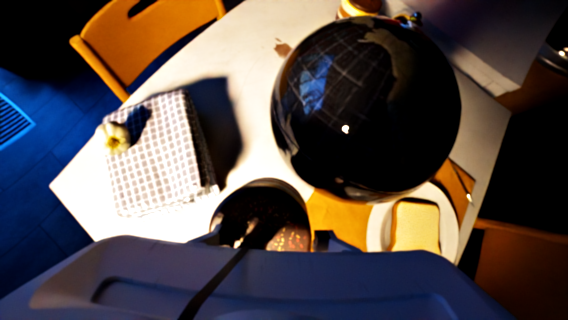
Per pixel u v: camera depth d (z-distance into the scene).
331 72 0.149
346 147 0.152
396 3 0.528
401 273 0.091
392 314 0.070
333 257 0.107
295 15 0.459
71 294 0.065
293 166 0.204
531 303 0.403
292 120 0.175
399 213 0.337
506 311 0.069
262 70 0.412
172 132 0.295
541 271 0.410
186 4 0.539
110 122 0.252
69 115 1.113
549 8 0.560
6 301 0.058
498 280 0.450
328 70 0.150
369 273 0.093
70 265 0.075
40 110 1.106
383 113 0.136
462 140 0.412
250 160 0.364
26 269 0.891
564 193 1.236
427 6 0.523
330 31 0.163
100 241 0.099
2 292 0.866
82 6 1.141
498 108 0.448
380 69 0.135
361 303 0.077
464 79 0.461
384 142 0.141
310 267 0.099
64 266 0.074
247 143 0.372
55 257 0.914
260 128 0.380
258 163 0.364
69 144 1.069
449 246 0.334
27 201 0.969
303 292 0.082
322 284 0.087
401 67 0.133
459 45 0.498
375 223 0.335
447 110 0.138
